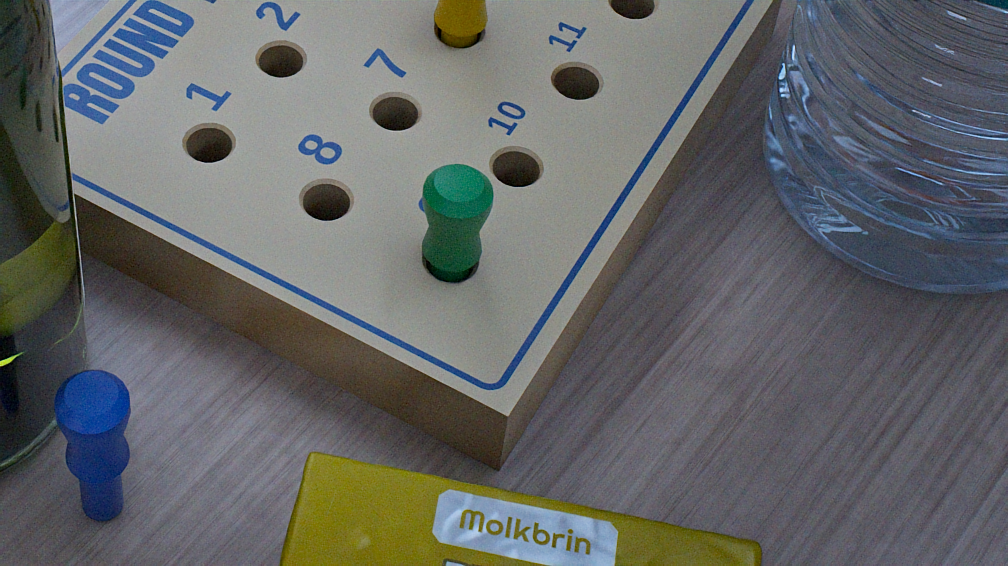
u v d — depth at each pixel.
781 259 0.515
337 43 0.540
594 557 0.411
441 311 0.475
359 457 0.474
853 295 0.507
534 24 0.544
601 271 0.485
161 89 0.528
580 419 0.481
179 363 0.494
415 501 0.421
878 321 0.501
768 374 0.490
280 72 0.549
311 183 0.505
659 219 0.525
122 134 0.517
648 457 0.474
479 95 0.525
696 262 0.515
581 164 0.508
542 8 0.548
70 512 0.465
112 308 0.506
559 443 0.477
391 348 0.468
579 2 0.550
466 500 0.421
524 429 0.478
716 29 0.542
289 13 0.548
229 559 0.455
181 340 0.499
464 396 0.459
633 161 0.508
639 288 0.509
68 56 0.537
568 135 0.515
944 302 0.505
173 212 0.498
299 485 0.469
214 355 0.496
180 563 0.455
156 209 0.499
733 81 0.545
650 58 0.534
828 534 0.458
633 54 0.536
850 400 0.484
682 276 0.512
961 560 0.453
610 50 0.537
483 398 0.458
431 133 0.516
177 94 0.527
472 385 0.460
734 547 0.412
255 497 0.467
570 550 0.412
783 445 0.476
